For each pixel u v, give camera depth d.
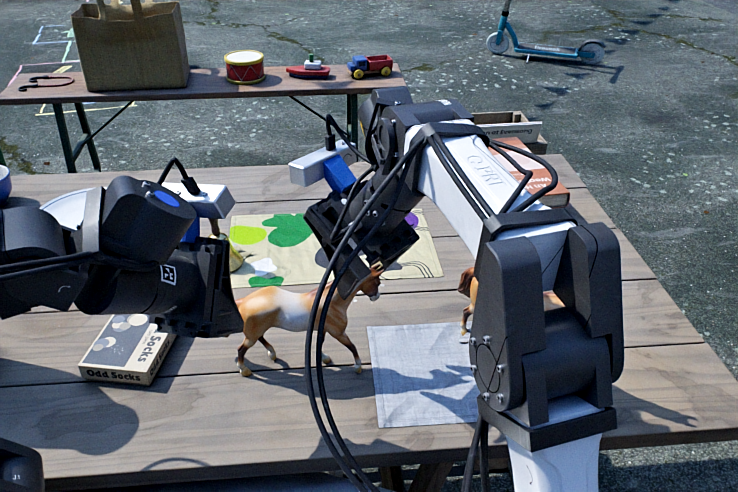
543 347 0.440
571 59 4.197
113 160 3.006
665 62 4.153
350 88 2.484
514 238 0.440
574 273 0.457
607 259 0.443
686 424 0.802
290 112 3.473
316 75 2.544
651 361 0.892
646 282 1.039
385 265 0.819
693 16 5.043
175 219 0.544
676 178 2.875
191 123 3.352
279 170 1.350
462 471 1.402
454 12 5.123
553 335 0.453
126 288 0.559
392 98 0.686
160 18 2.323
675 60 4.185
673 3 5.366
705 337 2.022
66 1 5.375
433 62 4.143
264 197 1.258
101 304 0.555
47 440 0.780
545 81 3.866
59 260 0.501
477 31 4.702
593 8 5.231
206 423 0.802
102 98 2.418
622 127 3.323
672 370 0.878
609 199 2.722
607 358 0.457
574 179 1.321
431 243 1.127
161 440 0.780
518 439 0.462
